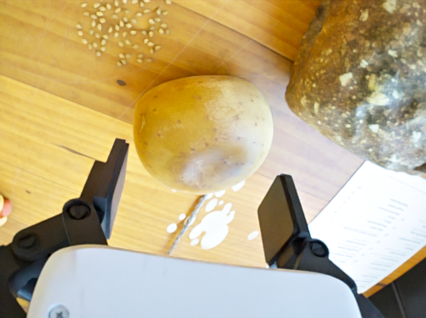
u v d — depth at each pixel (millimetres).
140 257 74
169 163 156
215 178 165
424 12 90
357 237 299
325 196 258
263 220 150
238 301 71
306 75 147
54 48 172
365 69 117
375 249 318
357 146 150
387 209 270
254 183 247
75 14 158
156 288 68
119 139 128
